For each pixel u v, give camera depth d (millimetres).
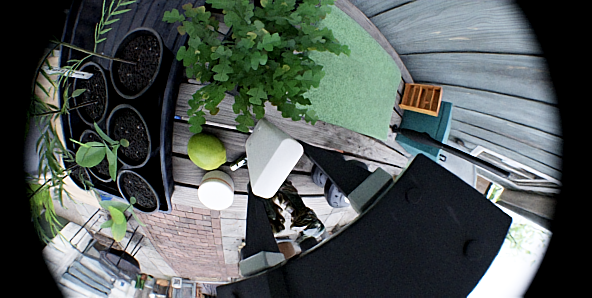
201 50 68
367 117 308
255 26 79
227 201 204
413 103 319
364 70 251
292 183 301
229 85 102
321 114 255
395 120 379
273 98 138
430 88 248
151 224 844
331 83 237
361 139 335
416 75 341
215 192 190
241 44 86
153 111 115
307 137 269
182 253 1163
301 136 263
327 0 86
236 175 243
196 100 92
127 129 79
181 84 144
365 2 162
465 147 511
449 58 147
